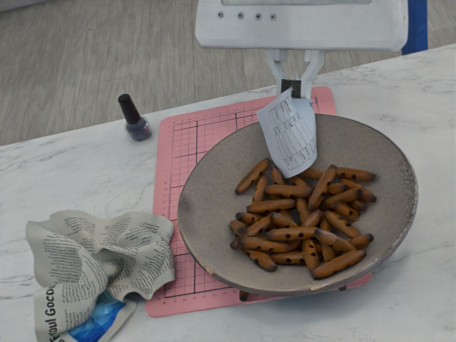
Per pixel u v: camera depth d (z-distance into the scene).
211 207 0.637
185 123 0.815
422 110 0.736
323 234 0.552
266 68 2.377
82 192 0.773
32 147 0.858
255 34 0.613
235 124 0.791
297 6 0.595
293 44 0.601
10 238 0.747
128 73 2.564
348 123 0.645
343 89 0.793
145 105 2.392
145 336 0.612
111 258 0.670
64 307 0.607
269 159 0.663
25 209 0.776
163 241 0.645
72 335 0.632
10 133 2.465
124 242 0.679
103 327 0.629
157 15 2.824
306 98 0.616
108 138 0.834
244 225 0.642
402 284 0.587
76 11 3.018
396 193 0.594
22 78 2.719
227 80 2.382
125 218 0.712
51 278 0.642
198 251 0.577
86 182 0.784
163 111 0.846
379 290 0.589
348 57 2.310
